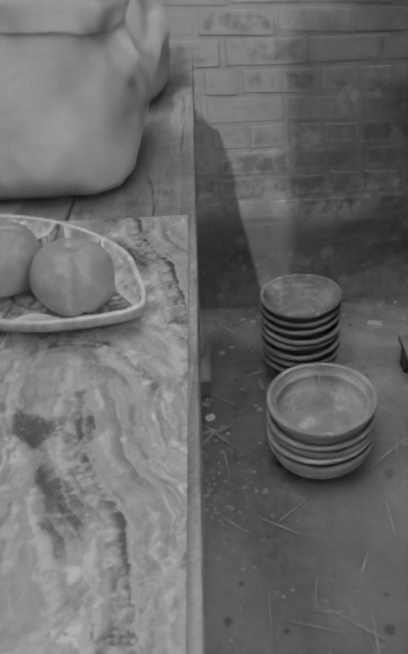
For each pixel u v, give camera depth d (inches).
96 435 23.93
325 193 96.53
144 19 52.74
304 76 88.01
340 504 72.08
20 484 22.05
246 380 88.98
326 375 77.83
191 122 52.94
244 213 95.95
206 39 84.00
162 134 50.50
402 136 94.14
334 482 74.60
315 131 91.75
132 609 18.46
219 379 89.07
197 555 19.98
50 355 27.73
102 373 26.80
